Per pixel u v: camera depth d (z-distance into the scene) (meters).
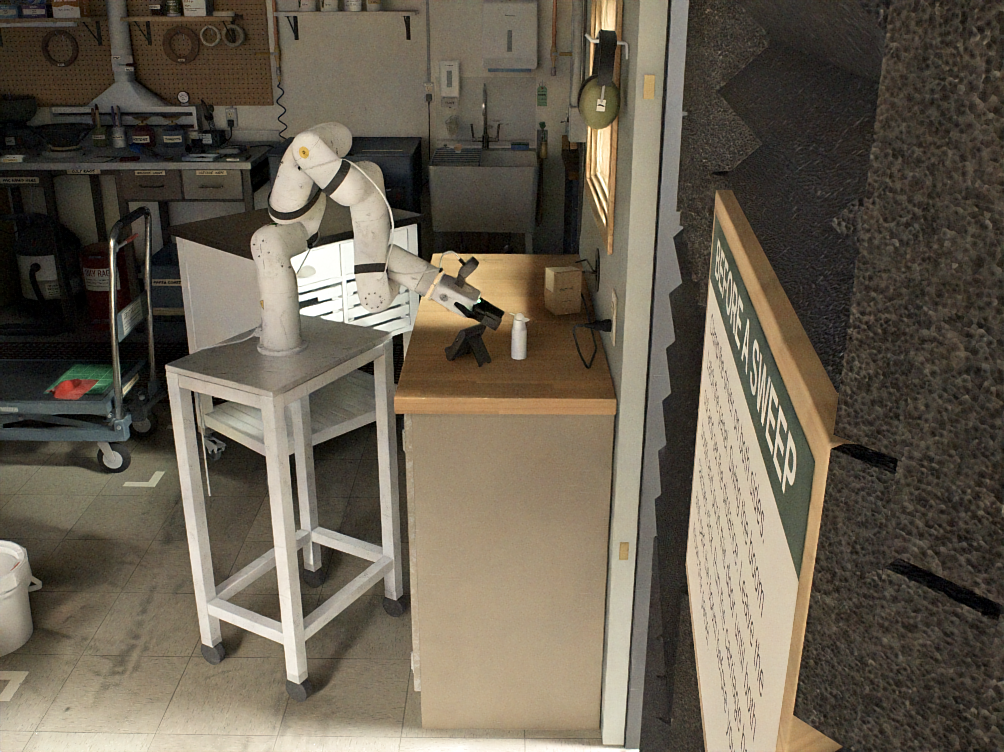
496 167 4.982
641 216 1.954
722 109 0.535
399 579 2.878
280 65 5.389
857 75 0.323
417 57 5.369
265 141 5.485
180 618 2.907
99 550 3.250
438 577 2.319
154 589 3.045
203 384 2.349
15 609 2.729
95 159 4.944
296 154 2.175
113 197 5.660
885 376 0.214
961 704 0.176
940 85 0.190
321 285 3.477
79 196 5.659
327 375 2.409
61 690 2.606
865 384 0.218
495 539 2.281
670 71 1.838
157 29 5.295
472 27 5.311
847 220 0.236
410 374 2.268
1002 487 0.161
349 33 5.326
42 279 5.359
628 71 1.981
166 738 2.444
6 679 2.643
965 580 0.170
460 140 5.527
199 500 2.529
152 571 3.137
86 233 5.738
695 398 0.633
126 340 5.136
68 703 2.559
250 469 3.793
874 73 0.287
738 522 0.385
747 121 0.396
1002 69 0.146
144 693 2.599
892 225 0.205
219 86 5.402
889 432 0.216
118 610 2.942
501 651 2.394
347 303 3.586
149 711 2.534
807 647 0.248
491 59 5.249
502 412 2.154
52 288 5.388
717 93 0.535
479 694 2.442
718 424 0.467
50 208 5.001
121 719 2.506
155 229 5.727
